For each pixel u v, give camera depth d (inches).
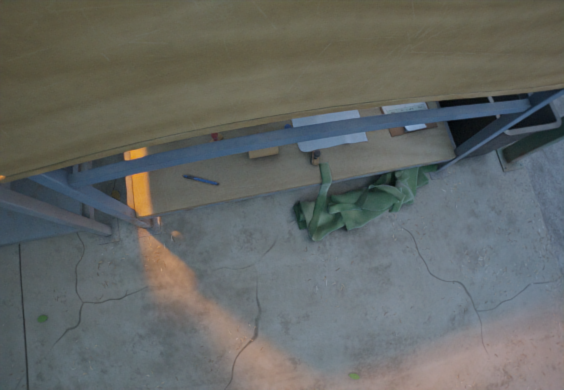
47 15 8.83
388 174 51.07
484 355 46.32
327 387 44.78
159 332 45.85
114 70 12.57
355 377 45.13
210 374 44.66
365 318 47.60
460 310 48.18
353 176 45.19
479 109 29.16
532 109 29.98
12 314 44.87
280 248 49.80
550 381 45.49
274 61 14.88
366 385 44.96
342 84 18.22
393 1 11.76
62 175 24.89
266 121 20.99
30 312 45.15
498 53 16.72
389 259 49.96
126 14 9.82
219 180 43.91
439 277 49.47
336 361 45.85
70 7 8.80
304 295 48.20
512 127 47.62
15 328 44.36
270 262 49.23
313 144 45.67
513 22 13.93
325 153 45.44
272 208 51.26
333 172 44.81
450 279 49.44
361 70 17.00
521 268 50.22
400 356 46.20
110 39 10.74
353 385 44.93
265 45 13.55
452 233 51.37
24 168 18.55
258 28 12.35
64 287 46.58
